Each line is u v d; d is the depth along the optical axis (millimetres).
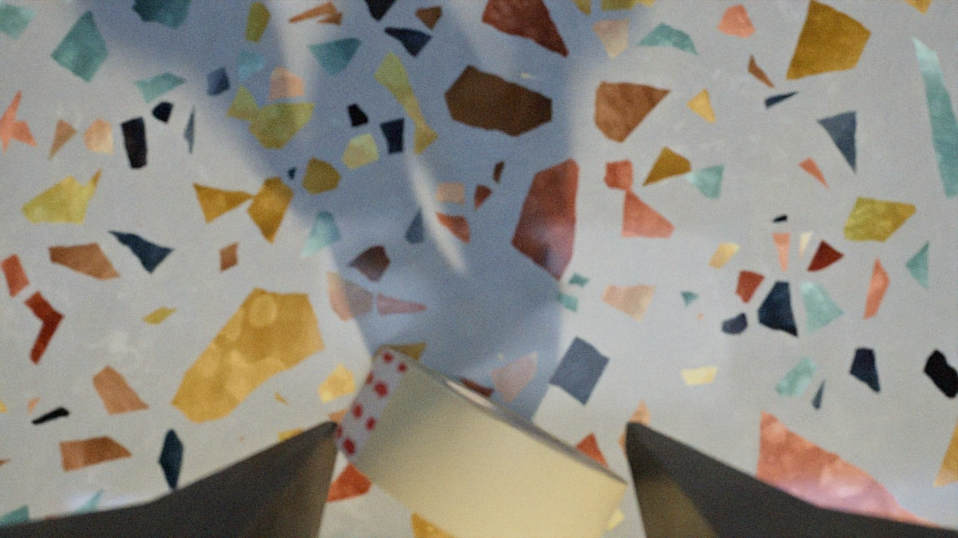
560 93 165
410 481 101
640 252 160
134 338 157
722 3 169
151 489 152
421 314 158
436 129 164
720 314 158
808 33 168
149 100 165
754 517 81
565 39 167
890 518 80
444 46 167
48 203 161
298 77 166
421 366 132
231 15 168
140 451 153
